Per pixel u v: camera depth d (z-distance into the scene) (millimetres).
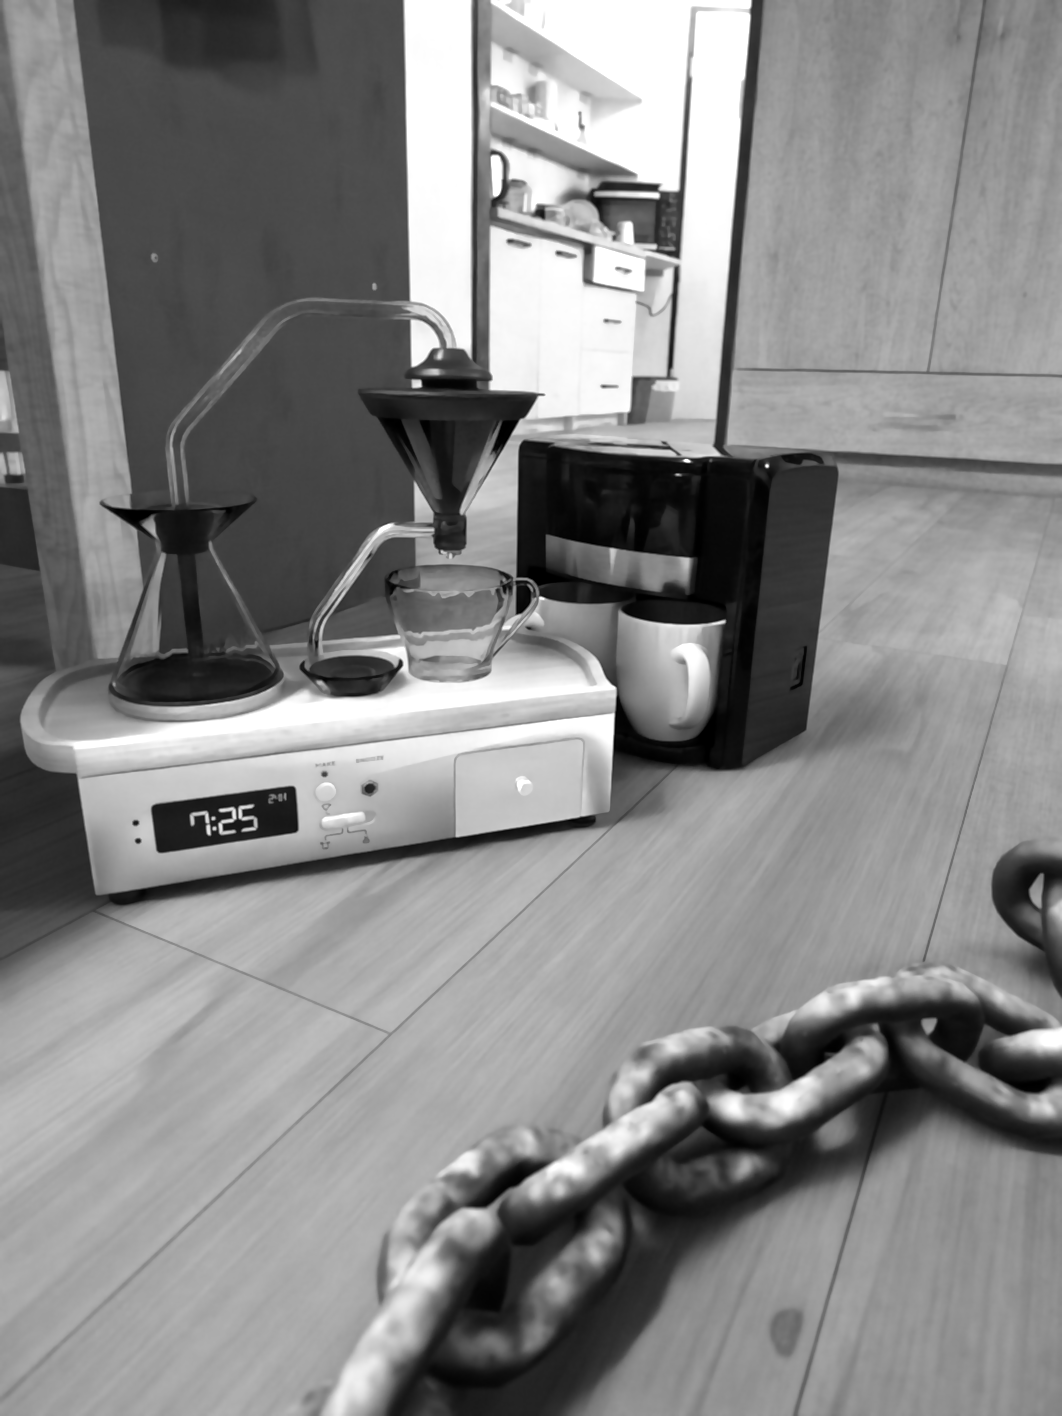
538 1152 297
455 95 3162
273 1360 273
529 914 499
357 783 522
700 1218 322
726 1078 352
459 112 3197
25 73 618
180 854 497
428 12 2973
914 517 1937
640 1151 285
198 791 490
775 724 709
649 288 5350
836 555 1515
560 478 700
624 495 660
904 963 465
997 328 2243
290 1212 321
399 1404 214
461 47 3145
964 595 1253
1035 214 2145
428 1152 347
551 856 559
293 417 969
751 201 2422
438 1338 226
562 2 4624
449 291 3329
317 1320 285
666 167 5148
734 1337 283
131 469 813
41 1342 277
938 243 2251
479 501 2023
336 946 468
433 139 3105
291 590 1012
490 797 557
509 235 3630
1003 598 1241
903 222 2274
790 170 2358
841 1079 332
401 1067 388
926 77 2170
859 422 2448
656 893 522
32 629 999
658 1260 307
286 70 881
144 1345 277
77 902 501
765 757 710
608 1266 274
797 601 687
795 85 2301
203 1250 306
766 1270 304
